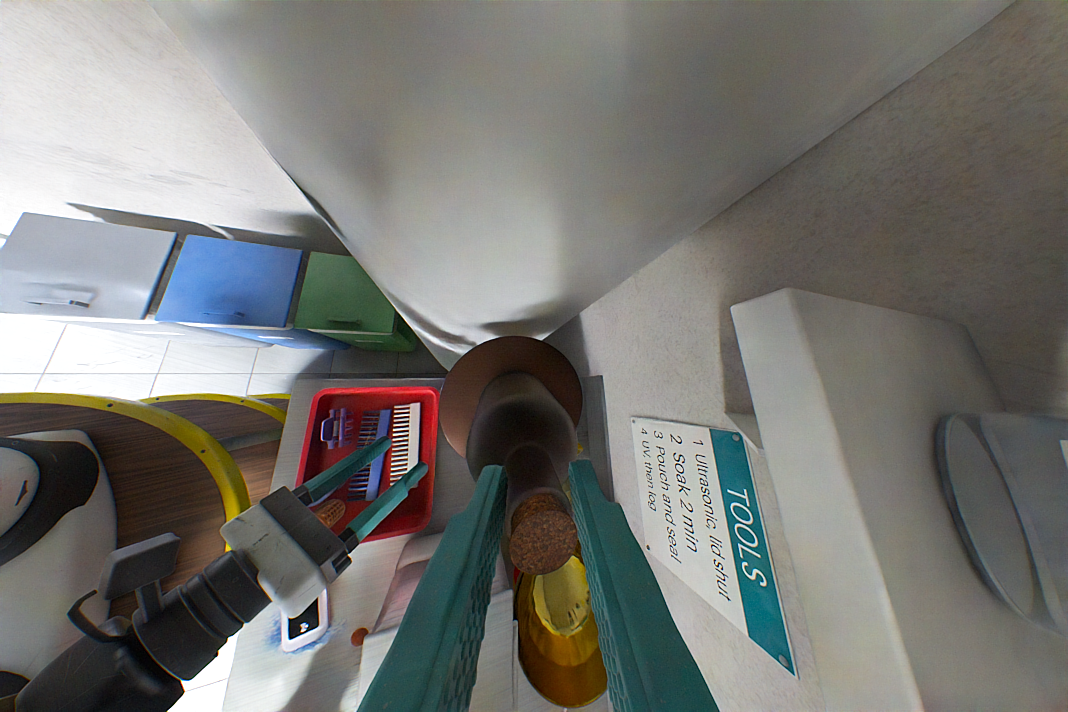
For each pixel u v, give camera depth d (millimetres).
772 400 90
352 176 118
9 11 344
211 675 842
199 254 714
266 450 550
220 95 446
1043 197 134
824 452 76
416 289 239
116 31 366
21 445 286
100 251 645
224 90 116
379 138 93
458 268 176
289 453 399
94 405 344
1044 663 85
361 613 383
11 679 251
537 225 125
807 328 84
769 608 240
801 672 219
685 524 333
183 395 527
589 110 74
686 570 328
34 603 267
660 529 374
